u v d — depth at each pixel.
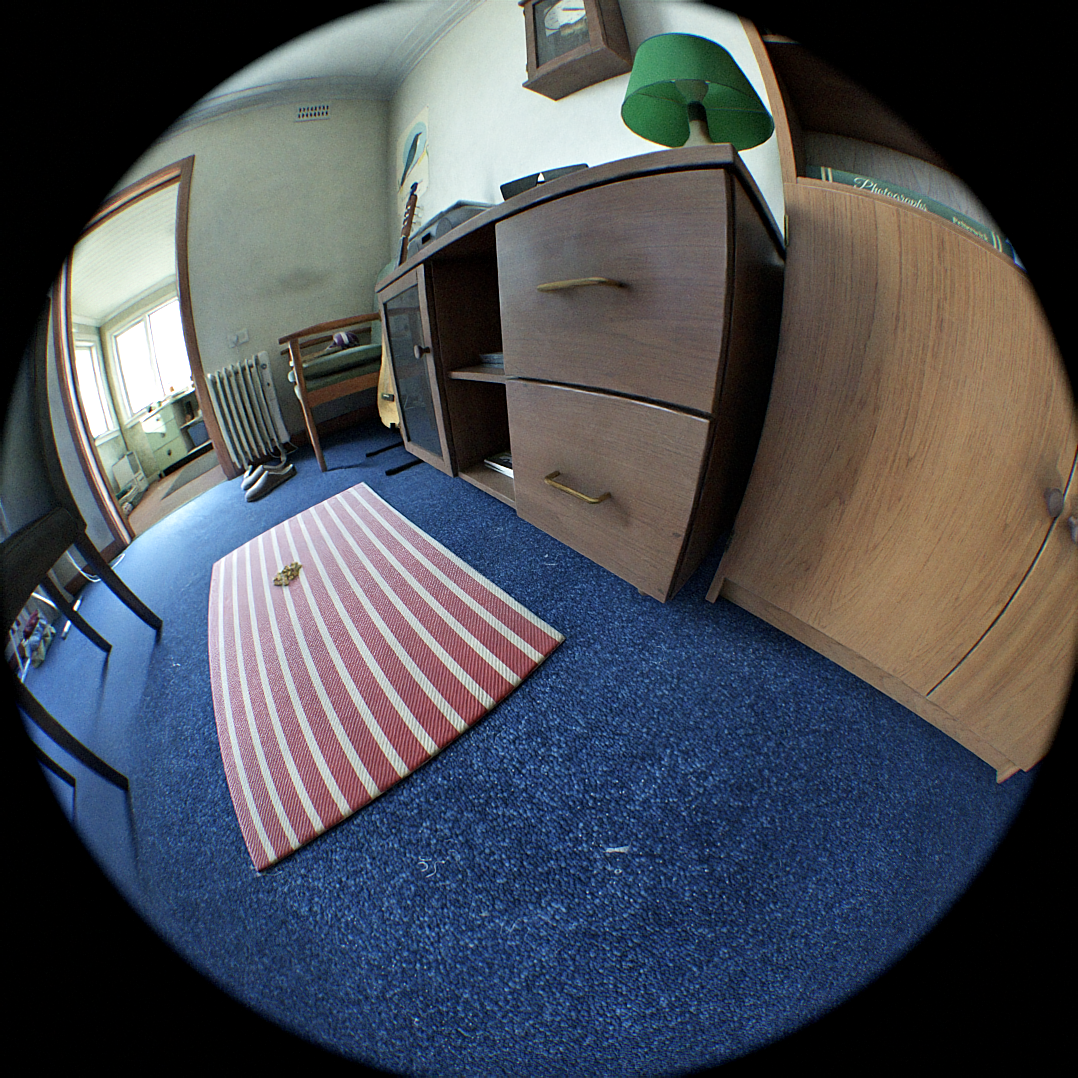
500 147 0.545
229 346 0.942
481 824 0.266
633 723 0.364
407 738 0.343
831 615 0.326
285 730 0.321
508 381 0.463
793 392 0.271
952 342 0.087
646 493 0.371
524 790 0.302
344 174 0.791
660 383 0.291
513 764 0.328
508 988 0.097
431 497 0.864
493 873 0.218
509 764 0.328
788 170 0.120
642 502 0.381
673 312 0.241
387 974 0.088
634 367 0.303
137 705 0.243
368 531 0.730
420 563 0.627
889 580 0.243
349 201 0.933
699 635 0.466
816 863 0.149
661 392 0.295
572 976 0.111
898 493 0.208
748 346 0.275
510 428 0.514
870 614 0.275
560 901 0.191
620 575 0.472
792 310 0.223
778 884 0.150
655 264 0.224
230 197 0.429
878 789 0.184
